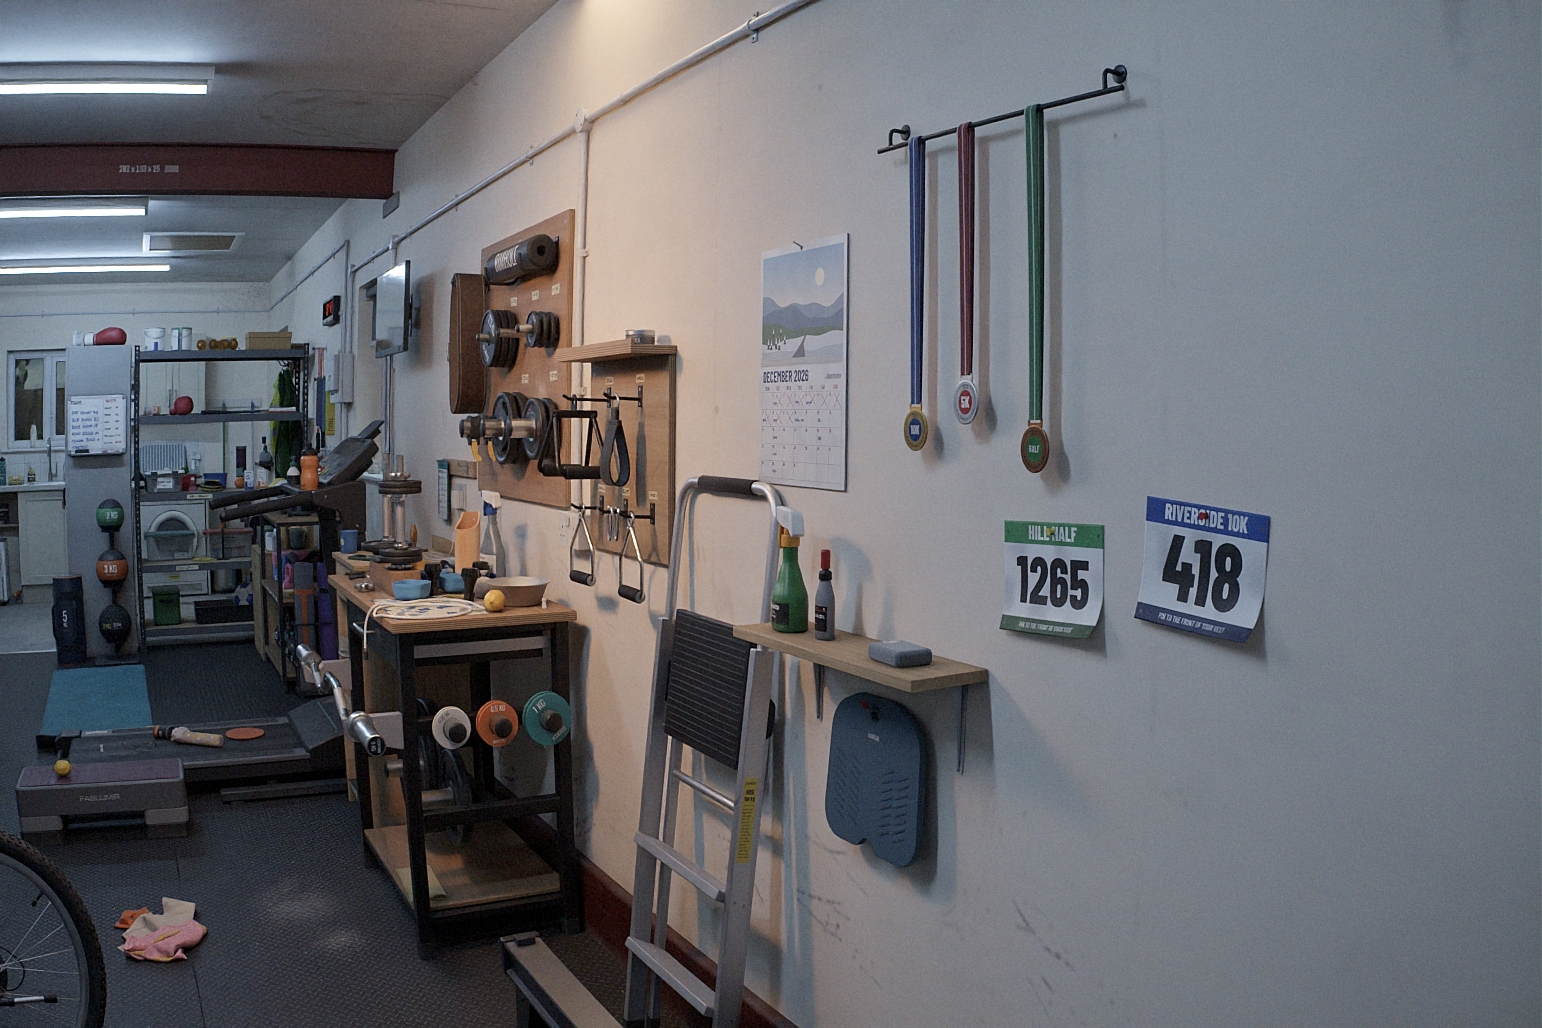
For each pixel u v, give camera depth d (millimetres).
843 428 2042
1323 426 1239
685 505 2536
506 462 3347
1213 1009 1377
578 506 2885
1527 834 1013
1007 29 1645
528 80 3428
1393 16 1101
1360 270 1180
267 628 6397
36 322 8258
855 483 2028
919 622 1890
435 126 4397
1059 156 1576
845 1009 2106
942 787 1851
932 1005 1882
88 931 1982
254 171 4671
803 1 2076
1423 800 1128
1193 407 1403
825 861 2148
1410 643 1146
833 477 2073
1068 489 1598
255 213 6235
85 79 3222
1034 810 1670
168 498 6530
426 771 3167
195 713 5161
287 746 4238
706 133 2445
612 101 2814
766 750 2252
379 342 4677
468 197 3968
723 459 2419
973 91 1720
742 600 2373
